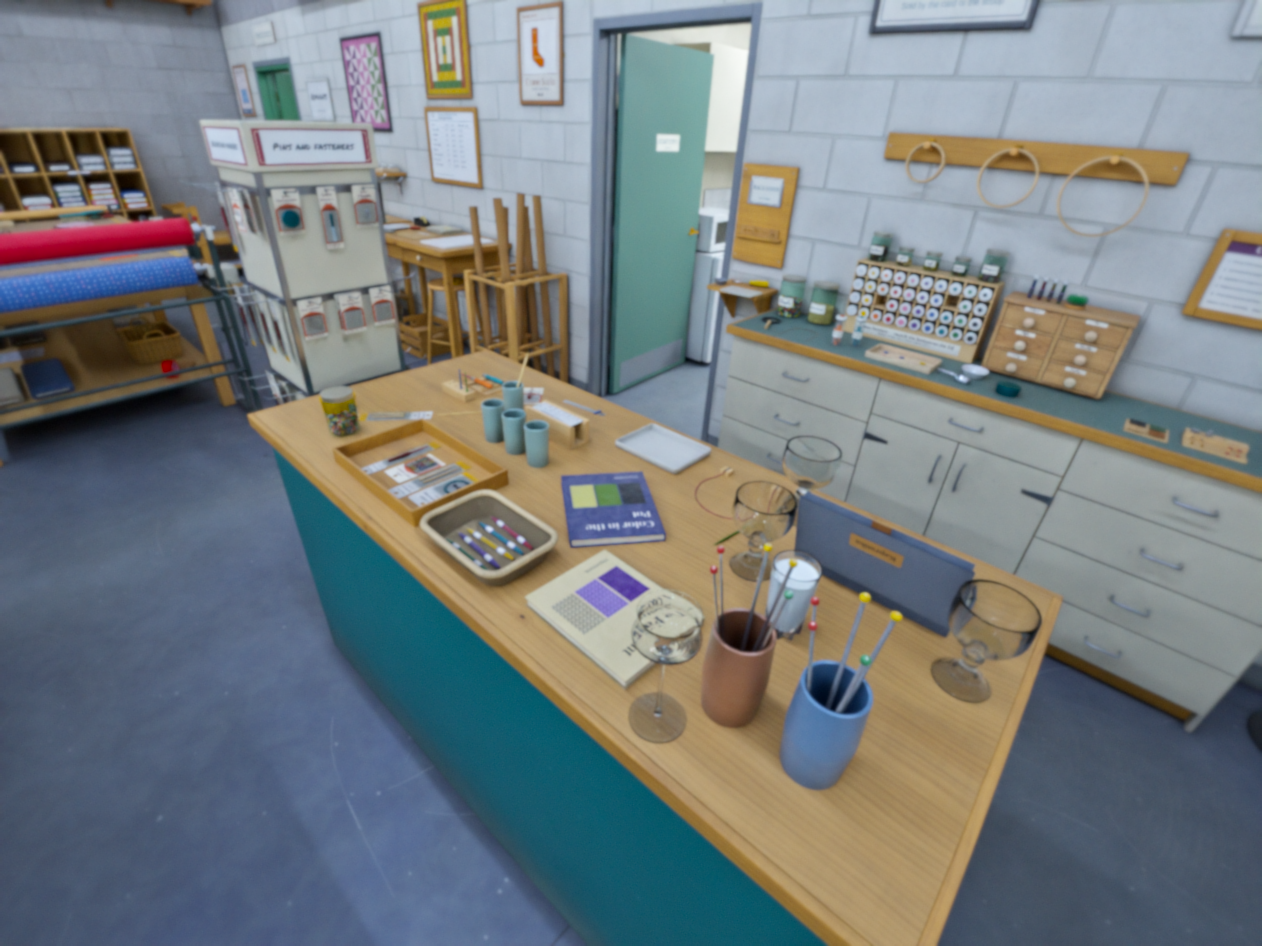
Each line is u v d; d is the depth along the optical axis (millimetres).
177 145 5968
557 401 1708
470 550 1093
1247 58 1502
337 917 1321
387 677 1654
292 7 4747
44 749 1625
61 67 5119
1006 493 1954
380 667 1668
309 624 2097
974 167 2029
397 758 1671
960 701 847
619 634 911
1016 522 1965
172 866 1389
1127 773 1706
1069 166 1836
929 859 655
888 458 2200
